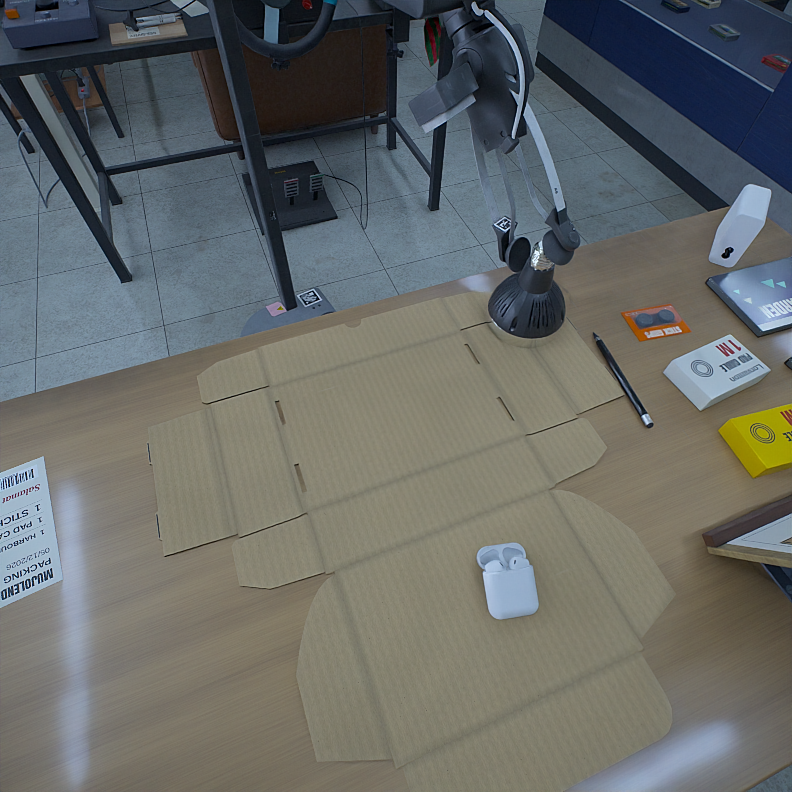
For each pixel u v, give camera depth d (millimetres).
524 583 419
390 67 2018
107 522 475
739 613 436
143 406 549
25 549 459
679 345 609
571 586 444
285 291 1446
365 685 399
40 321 1683
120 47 1192
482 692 398
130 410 546
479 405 552
